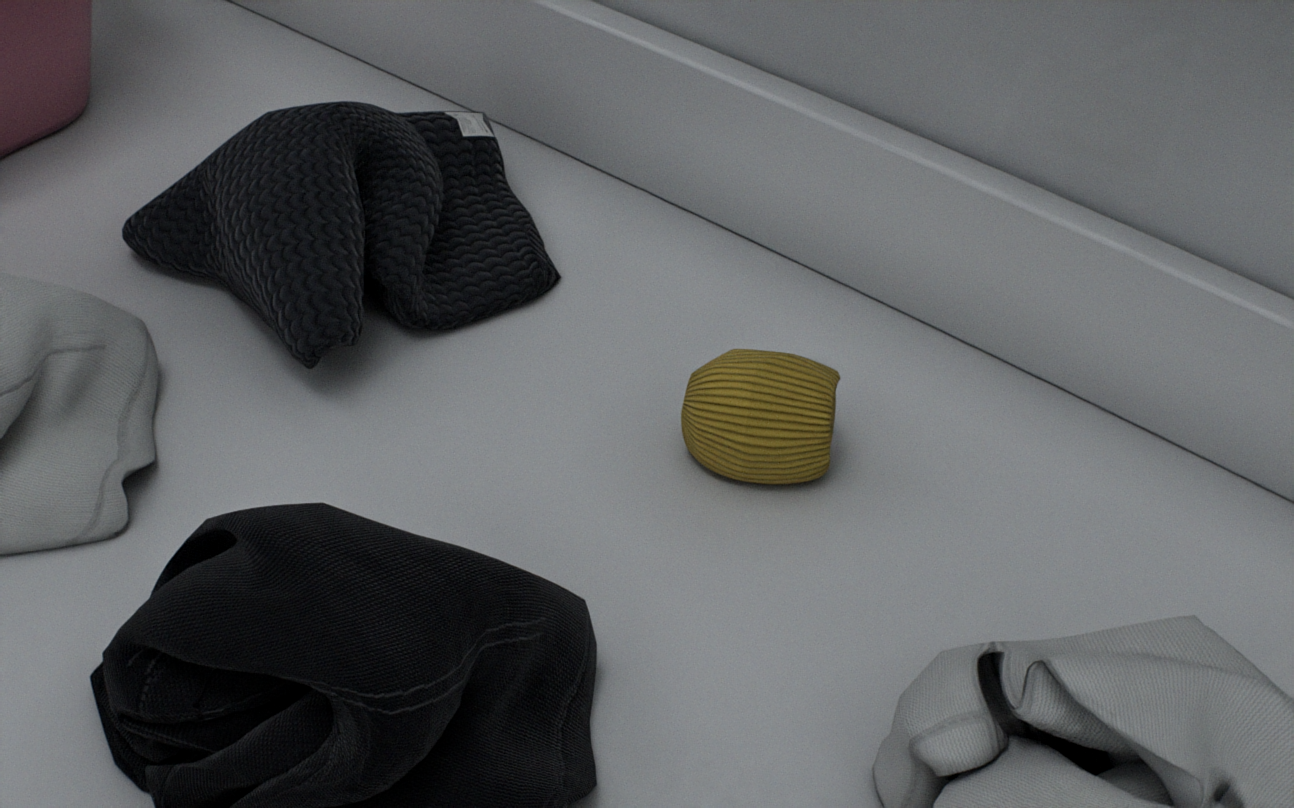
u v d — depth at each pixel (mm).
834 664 534
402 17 765
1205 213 583
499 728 490
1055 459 606
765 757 507
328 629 467
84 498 562
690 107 685
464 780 474
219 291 666
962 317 647
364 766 454
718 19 679
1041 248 612
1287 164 556
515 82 739
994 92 615
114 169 728
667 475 595
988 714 475
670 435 610
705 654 536
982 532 578
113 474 569
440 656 471
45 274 672
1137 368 608
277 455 598
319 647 465
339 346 607
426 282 655
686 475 595
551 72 724
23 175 724
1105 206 607
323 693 461
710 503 586
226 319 653
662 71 686
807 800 496
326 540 486
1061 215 604
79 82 743
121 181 721
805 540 574
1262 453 590
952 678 481
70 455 569
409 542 494
